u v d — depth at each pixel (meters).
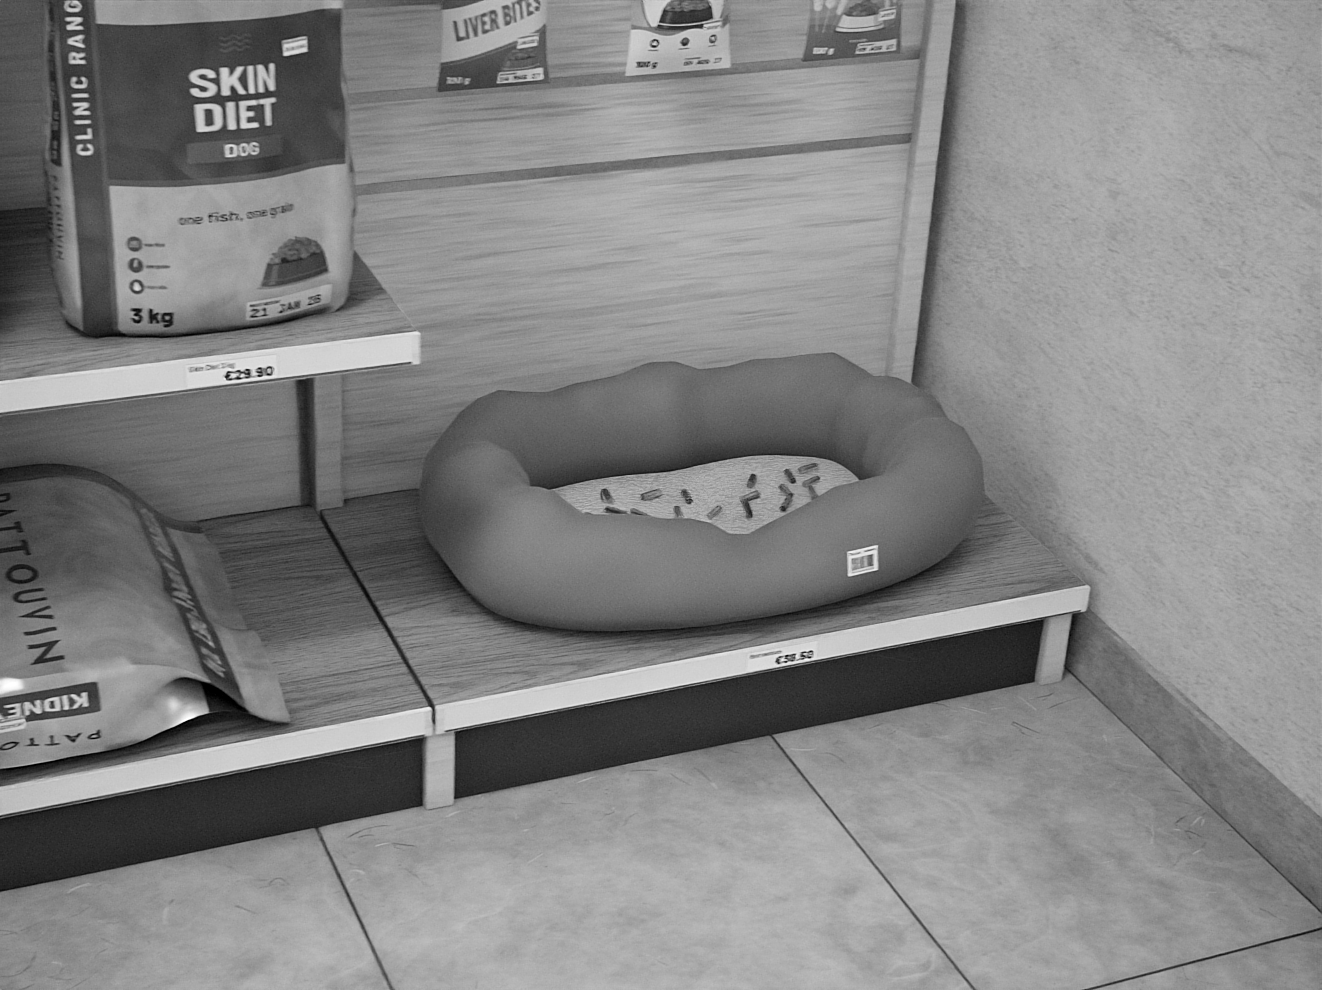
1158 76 2.247
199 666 2.072
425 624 2.298
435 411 2.521
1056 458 2.527
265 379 1.973
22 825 2.081
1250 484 2.205
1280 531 2.172
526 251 2.473
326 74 1.932
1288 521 2.159
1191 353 2.263
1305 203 2.068
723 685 2.344
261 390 2.422
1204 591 2.302
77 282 1.927
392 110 2.334
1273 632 2.206
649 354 2.600
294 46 1.900
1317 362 2.085
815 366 2.570
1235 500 2.231
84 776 2.040
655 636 2.302
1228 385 2.215
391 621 2.300
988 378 2.639
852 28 2.383
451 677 2.213
